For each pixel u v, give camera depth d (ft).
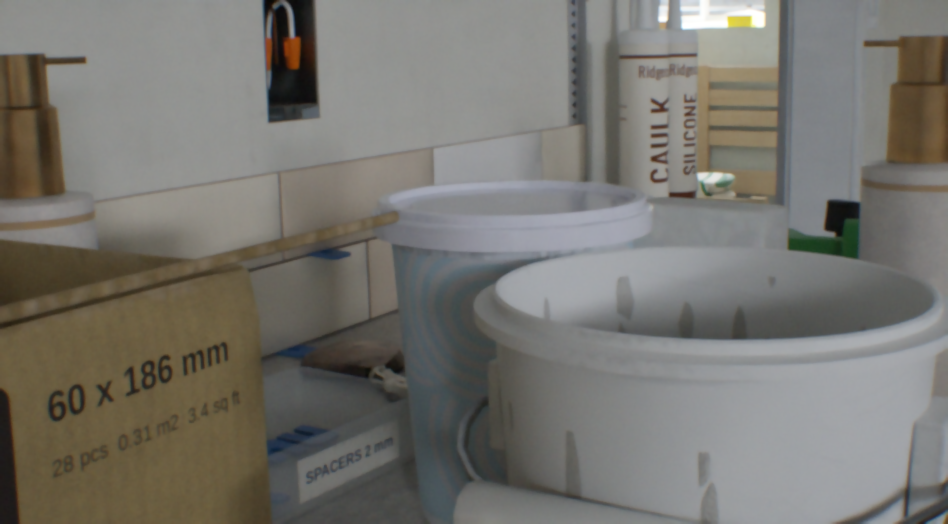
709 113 22.101
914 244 1.737
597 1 3.885
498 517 1.014
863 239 1.813
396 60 2.895
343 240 2.707
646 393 0.972
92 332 1.026
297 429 1.976
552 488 1.063
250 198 2.417
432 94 3.049
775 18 21.343
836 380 0.958
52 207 1.536
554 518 0.989
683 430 0.967
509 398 1.117
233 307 1.188
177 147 2.267
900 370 0.993
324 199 2.634
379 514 1.656
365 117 2.800
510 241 1.402
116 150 2.133
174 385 1.117
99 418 1.036
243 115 2.425
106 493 1.051
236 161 2.417
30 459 0.972
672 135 3.838
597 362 0.966
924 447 1.030
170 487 1.121
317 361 2.337
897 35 7.900
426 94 3.024
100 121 2.095
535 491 1.036
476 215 1.413
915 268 1.742
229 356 1.184
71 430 1.009
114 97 2.119
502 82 3.366
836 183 7.350
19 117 1.534
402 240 1.467
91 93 2.072
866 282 1.258
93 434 1.031
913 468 1.039
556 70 3.659
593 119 3.923
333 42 2.670
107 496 1.052
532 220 1.407
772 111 21.477
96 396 1.031
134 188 2.178
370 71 2.803
